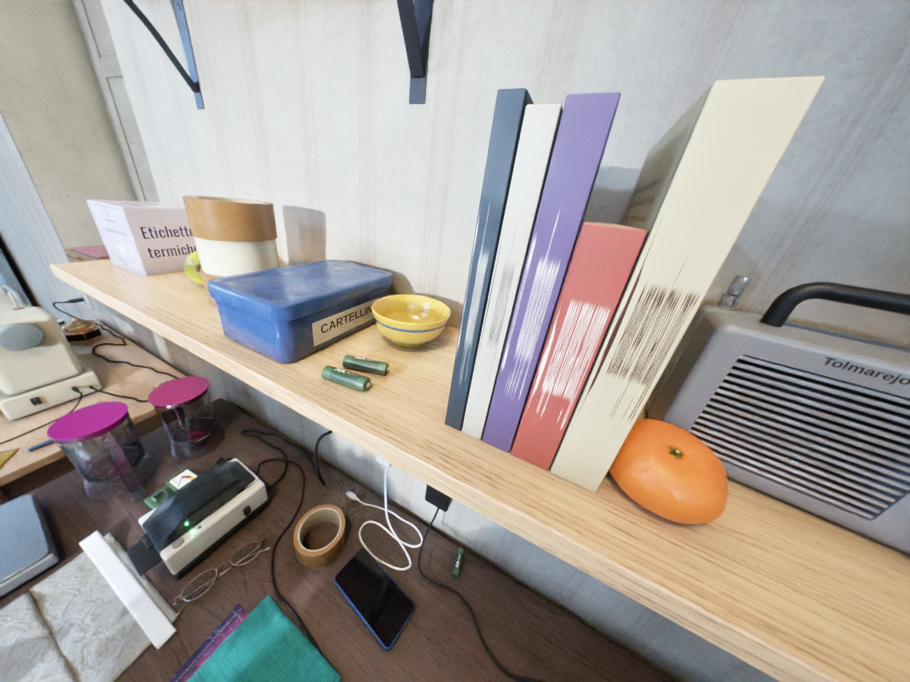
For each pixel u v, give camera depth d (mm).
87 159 1174
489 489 192
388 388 280
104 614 453
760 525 190
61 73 1065
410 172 379
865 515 184
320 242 499
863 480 180
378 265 458
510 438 216
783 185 236
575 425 188
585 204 143
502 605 520
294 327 286
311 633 461
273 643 443
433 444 222
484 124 320
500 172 156
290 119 438
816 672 129
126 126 1129
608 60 257
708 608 145
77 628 436
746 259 261
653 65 246
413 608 495
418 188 382
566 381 180
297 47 391
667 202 129
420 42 319
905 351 183
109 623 445
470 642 472
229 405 897
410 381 295
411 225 406
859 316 241
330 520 614
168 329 341
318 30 370
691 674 455
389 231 426
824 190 227
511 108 143
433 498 513
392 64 343
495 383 213
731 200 119
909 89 195
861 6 193
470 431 232
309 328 305
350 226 457
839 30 199
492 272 182
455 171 352
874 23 193
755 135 110
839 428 178
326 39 369
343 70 373
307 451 804
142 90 580
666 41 237
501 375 200
